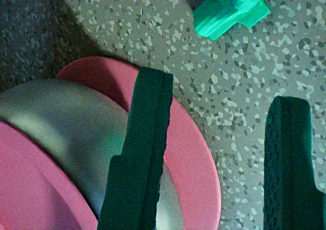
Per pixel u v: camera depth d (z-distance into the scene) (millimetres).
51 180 209
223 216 262
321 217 147
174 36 237
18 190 257
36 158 210
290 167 156
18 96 231
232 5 196
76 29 275
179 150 259
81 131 215
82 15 268
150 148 150
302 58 202
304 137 163
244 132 234
